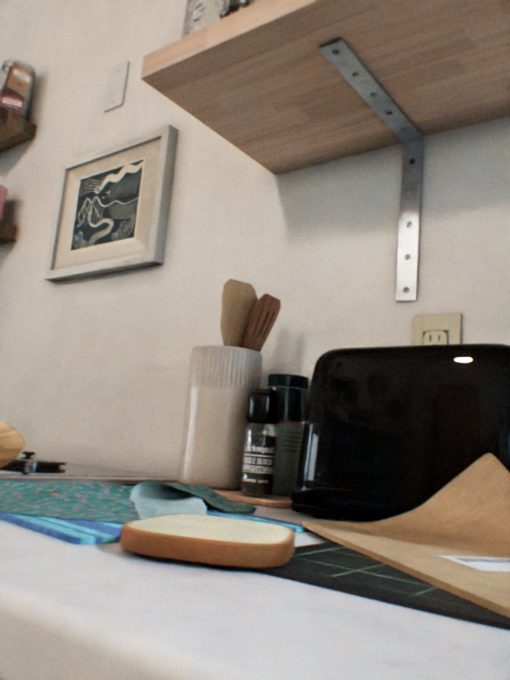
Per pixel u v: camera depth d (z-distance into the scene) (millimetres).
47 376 1380
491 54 722
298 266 1013
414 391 628
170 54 799
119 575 312
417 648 231
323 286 974
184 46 785
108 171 1363
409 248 890
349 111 868
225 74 805
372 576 352
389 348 665
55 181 1530
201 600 276
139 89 1391
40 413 1367
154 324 1199
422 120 876
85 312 1343
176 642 215
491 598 299
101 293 1323
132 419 1181
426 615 283
